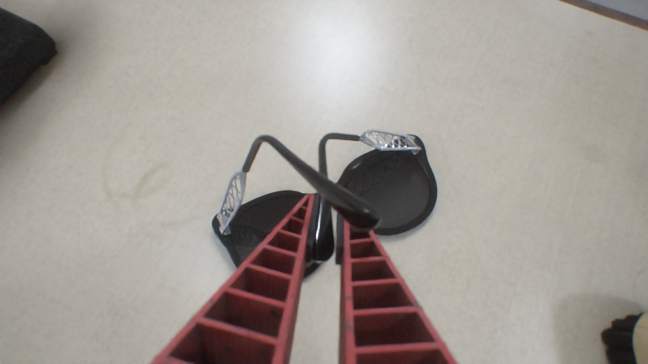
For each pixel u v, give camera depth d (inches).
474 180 8.20
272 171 8.23
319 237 4.24
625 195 8.11
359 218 3.30
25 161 8.25
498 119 8.75
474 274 7.48
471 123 8.71
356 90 9.00
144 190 8.04
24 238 7.65
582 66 9.31
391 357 2.48
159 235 7.69
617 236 7.79
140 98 8.86
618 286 7.43
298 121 8.68
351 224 3.43
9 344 6.95
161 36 9.52
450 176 8.23
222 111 8.76
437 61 9.33
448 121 8.72
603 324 7.18
